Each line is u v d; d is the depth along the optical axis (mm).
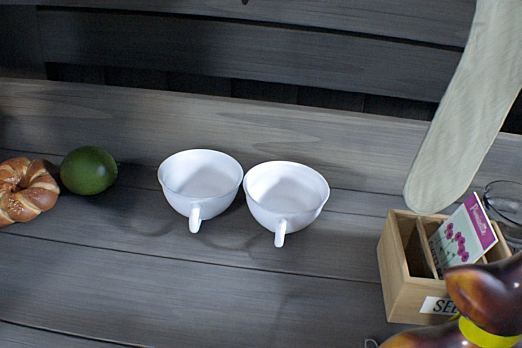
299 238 518
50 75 664
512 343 293
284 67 615
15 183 524
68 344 378
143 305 422
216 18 598
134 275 452
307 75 618
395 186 590
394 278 424
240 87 673
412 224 480
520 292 267
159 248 487
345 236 527
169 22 592
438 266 439
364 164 576
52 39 619
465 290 274
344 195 593
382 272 471
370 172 582
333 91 657
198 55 616
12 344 370
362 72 608
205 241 502
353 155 569
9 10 596
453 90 354
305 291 454
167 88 679
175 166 549
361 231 536
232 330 408
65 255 465
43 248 470
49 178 521
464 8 450
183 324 409
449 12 455
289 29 584
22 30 613
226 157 553
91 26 604
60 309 408
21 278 433
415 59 589
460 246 420
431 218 473
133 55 624
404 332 329
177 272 461
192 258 479
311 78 620
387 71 603
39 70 649
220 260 480
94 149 532
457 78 348
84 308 412
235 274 465
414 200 418
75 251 471
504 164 554
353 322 426
